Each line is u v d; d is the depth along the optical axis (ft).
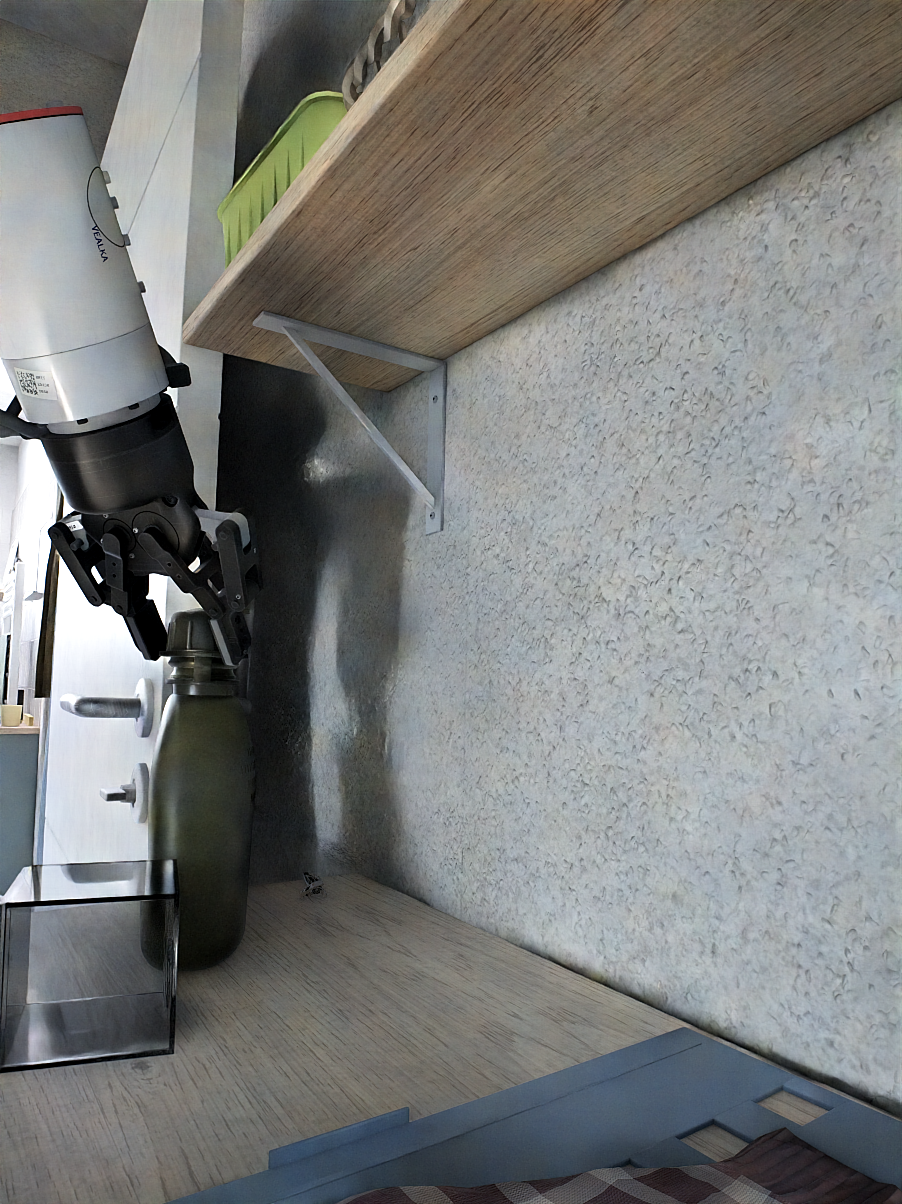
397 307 1.969
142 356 1.364
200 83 2.430
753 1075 1.180
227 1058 1.224
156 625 1.758
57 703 4.695
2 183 1.147
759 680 1.378
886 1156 0.969
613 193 1.483
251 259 1.753
